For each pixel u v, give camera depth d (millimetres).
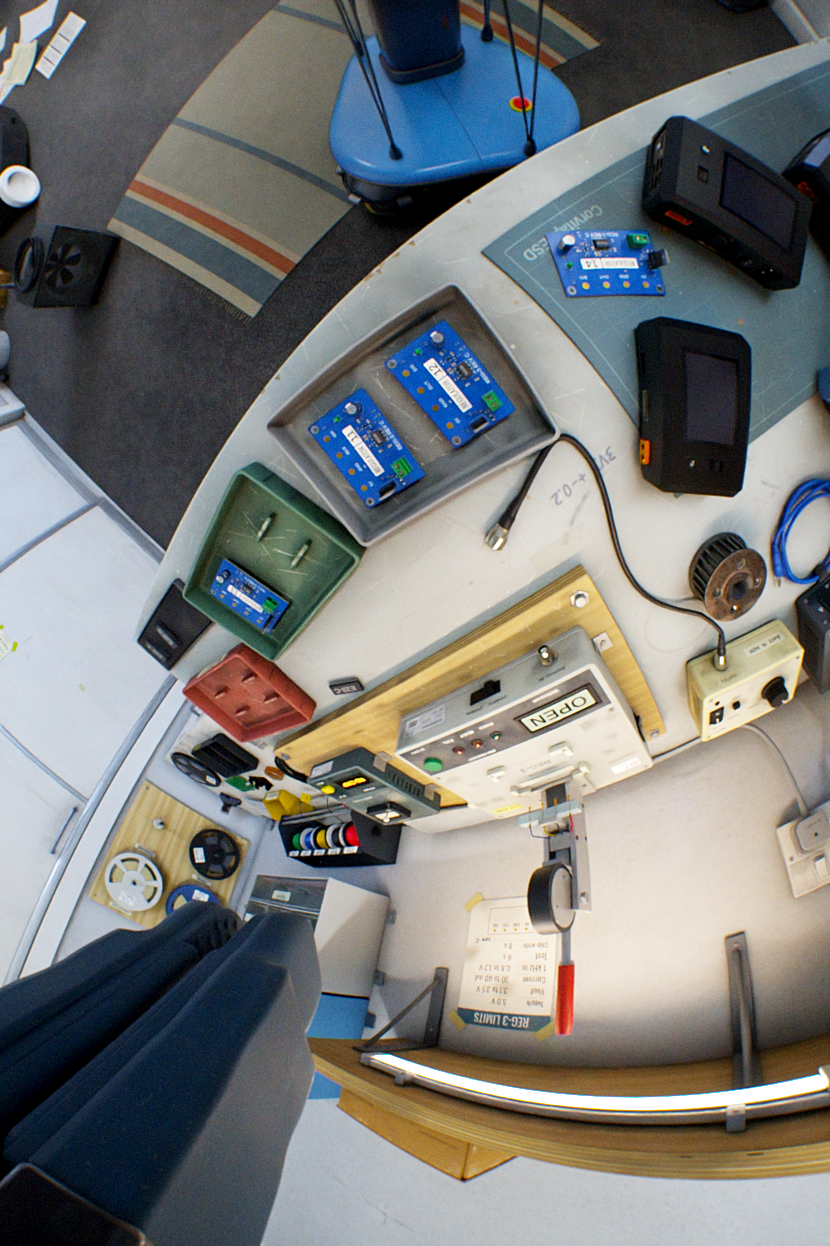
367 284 149
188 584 291
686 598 245
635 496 207
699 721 277
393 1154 140
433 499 221
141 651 1139
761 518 182
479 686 307
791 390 111
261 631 342
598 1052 174
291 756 465
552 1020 243
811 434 123
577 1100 91
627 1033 174
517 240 114
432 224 116
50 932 427
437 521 251
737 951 158
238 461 239
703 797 322
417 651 331
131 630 1138
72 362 797
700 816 310
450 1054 256
